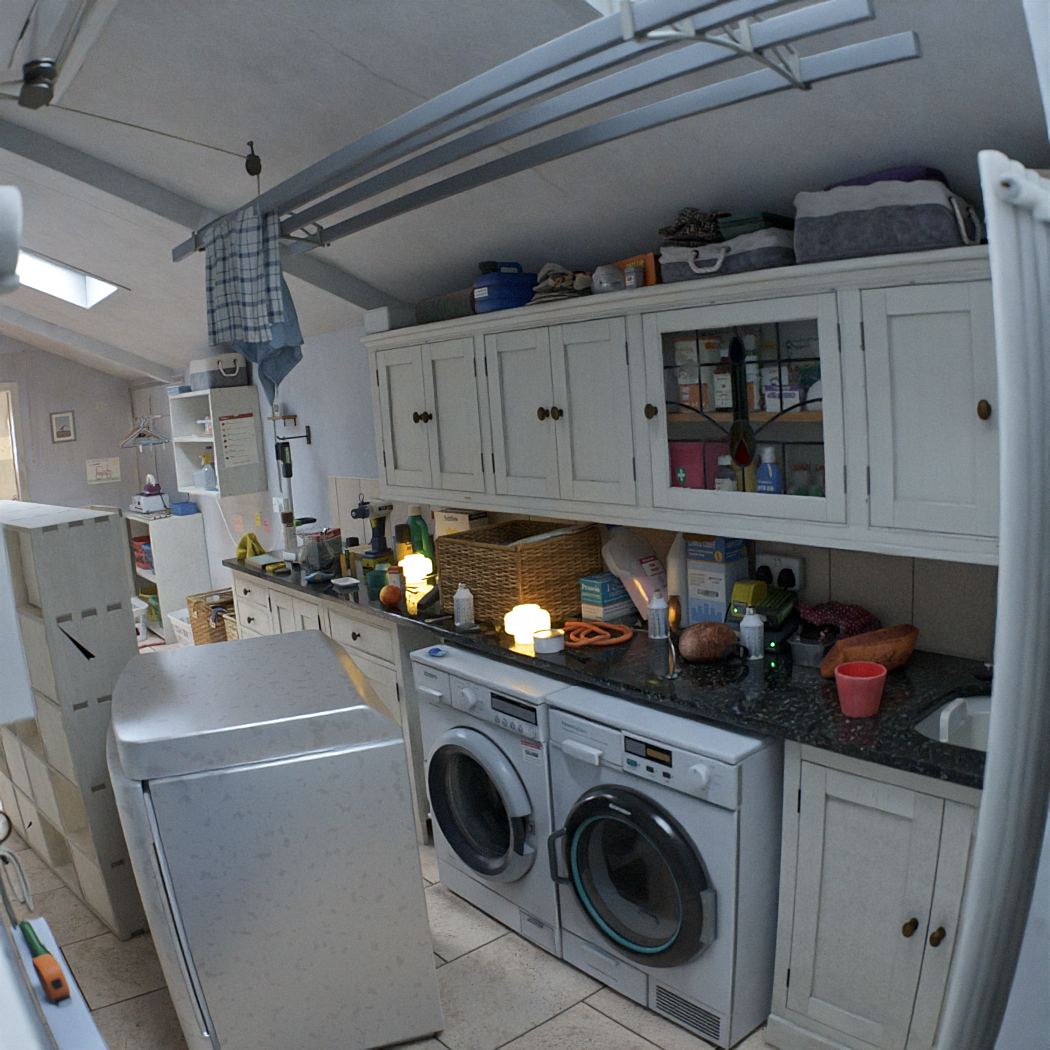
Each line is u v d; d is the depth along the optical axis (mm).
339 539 3903
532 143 2098
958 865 1498
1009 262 844
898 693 1859
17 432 6707
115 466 7289
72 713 2377
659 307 2228
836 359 1859
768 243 1921
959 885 1497
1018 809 986
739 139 1835
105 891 2470
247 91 2118
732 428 2123
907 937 1561
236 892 1808
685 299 2151
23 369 6710
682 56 1320
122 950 2419
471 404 2907
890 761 1565
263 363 2305
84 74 2138
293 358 2389
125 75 2119
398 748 1911
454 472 3053
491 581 2686
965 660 2009
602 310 2377
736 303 2042
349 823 1888
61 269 4822
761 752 1824
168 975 1788
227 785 1781
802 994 1828
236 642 2443
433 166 1882
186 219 2961
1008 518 886
